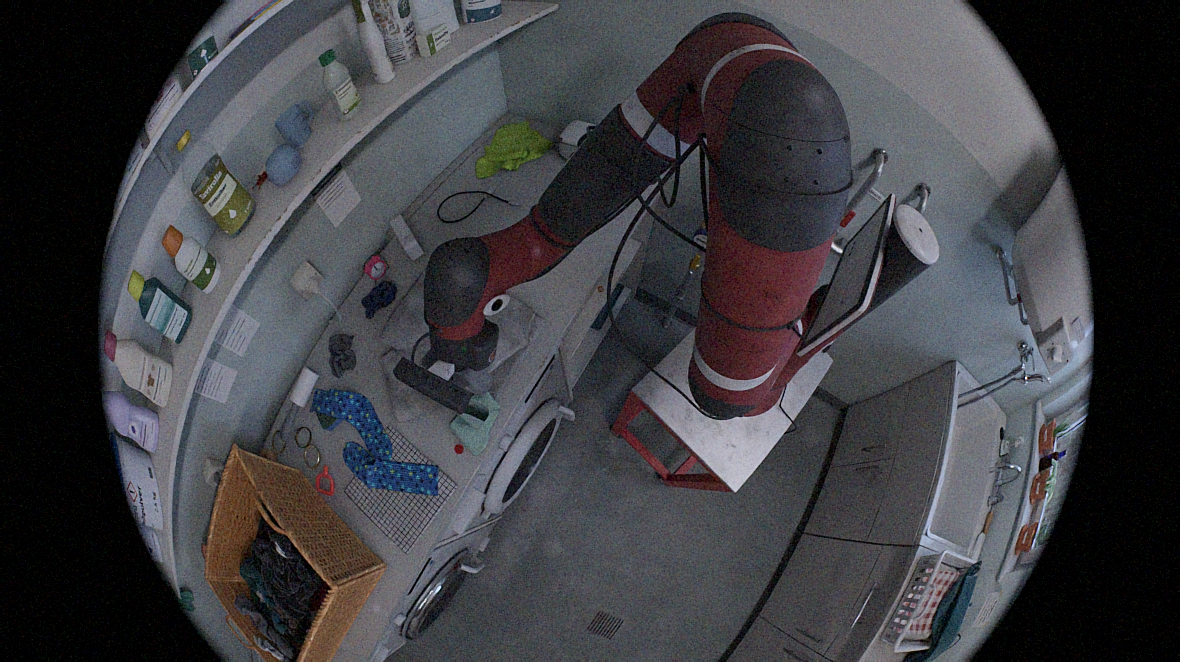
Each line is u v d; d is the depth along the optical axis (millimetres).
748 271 258
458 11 685
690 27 630
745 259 251
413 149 900
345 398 757
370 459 735
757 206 211
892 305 966
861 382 1407
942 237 648
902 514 832
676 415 832
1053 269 210
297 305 766
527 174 1056
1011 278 505
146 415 226
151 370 241
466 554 1062
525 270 515
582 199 422
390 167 860
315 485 705
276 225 421
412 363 472
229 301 376
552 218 465
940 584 533
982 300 653
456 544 970
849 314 346
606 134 358
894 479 984
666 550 1468
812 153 173
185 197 302
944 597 499
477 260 441
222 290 373
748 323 303
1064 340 190
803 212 202
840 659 603
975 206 495
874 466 1109
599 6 671
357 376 818
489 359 533
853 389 1489
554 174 1057
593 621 1340
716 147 214
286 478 613
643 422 1687
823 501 1392
